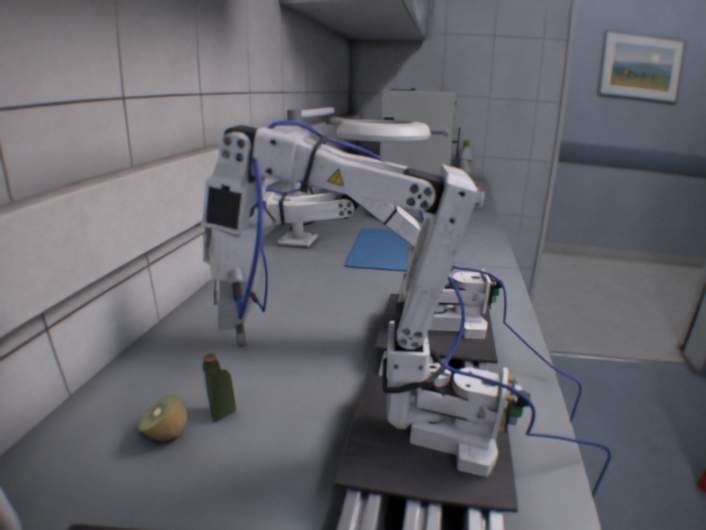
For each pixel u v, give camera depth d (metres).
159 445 0.424
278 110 1.061
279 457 0.419
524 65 1.605
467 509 0.329
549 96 1.627
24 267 0.369
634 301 2.674
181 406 0.430
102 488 0.366
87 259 0.451
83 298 0.502
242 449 0.427
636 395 1.789
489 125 1.725
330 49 1.443
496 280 0.558
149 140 0.598
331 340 0.628
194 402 0.492
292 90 1.138
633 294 2.774
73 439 0.420
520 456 0.420
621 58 2.809
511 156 1.752
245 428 0.456
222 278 0.315
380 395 0.456
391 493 0.339
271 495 0.375
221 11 0.736
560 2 1.483
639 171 3.087
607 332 2.312
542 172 1.747
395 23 1.255
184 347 0.599
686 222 3.133
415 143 1.440
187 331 0.640
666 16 2.625
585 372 1.968
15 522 0.250
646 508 1.233
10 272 0.353
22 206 0.370
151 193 0.552
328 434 0.452
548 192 1.764
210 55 0.725
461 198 0.289
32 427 0.428
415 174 0.300
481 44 1.611
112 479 0.377
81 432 0.431
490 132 1.734
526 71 1.612
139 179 0.525
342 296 0.762
